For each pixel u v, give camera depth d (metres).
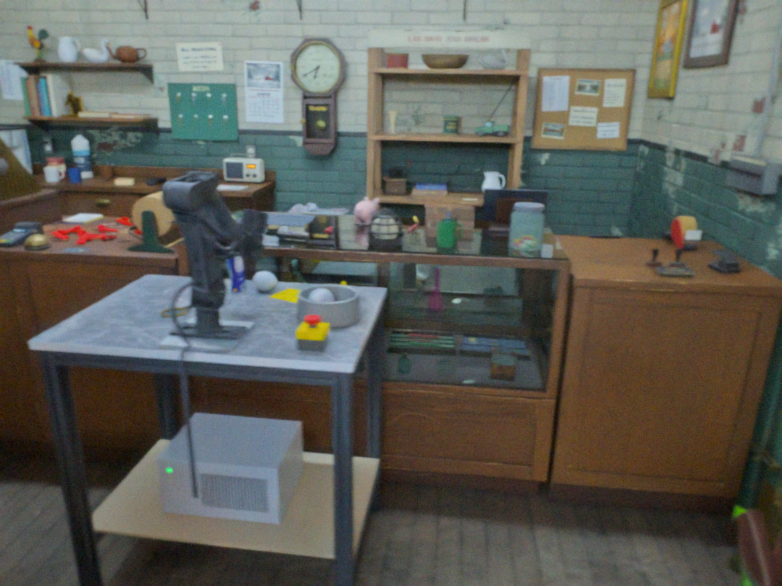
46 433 2.503
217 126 4.027
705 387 2.124
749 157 2.236
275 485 1.801
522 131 3.457
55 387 1.616
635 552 2.086
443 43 3.357
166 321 1.716
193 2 3.824
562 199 3.942
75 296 2.298
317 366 1.481
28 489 2.360
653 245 2.471
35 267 2.270
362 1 3.711
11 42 4.035
